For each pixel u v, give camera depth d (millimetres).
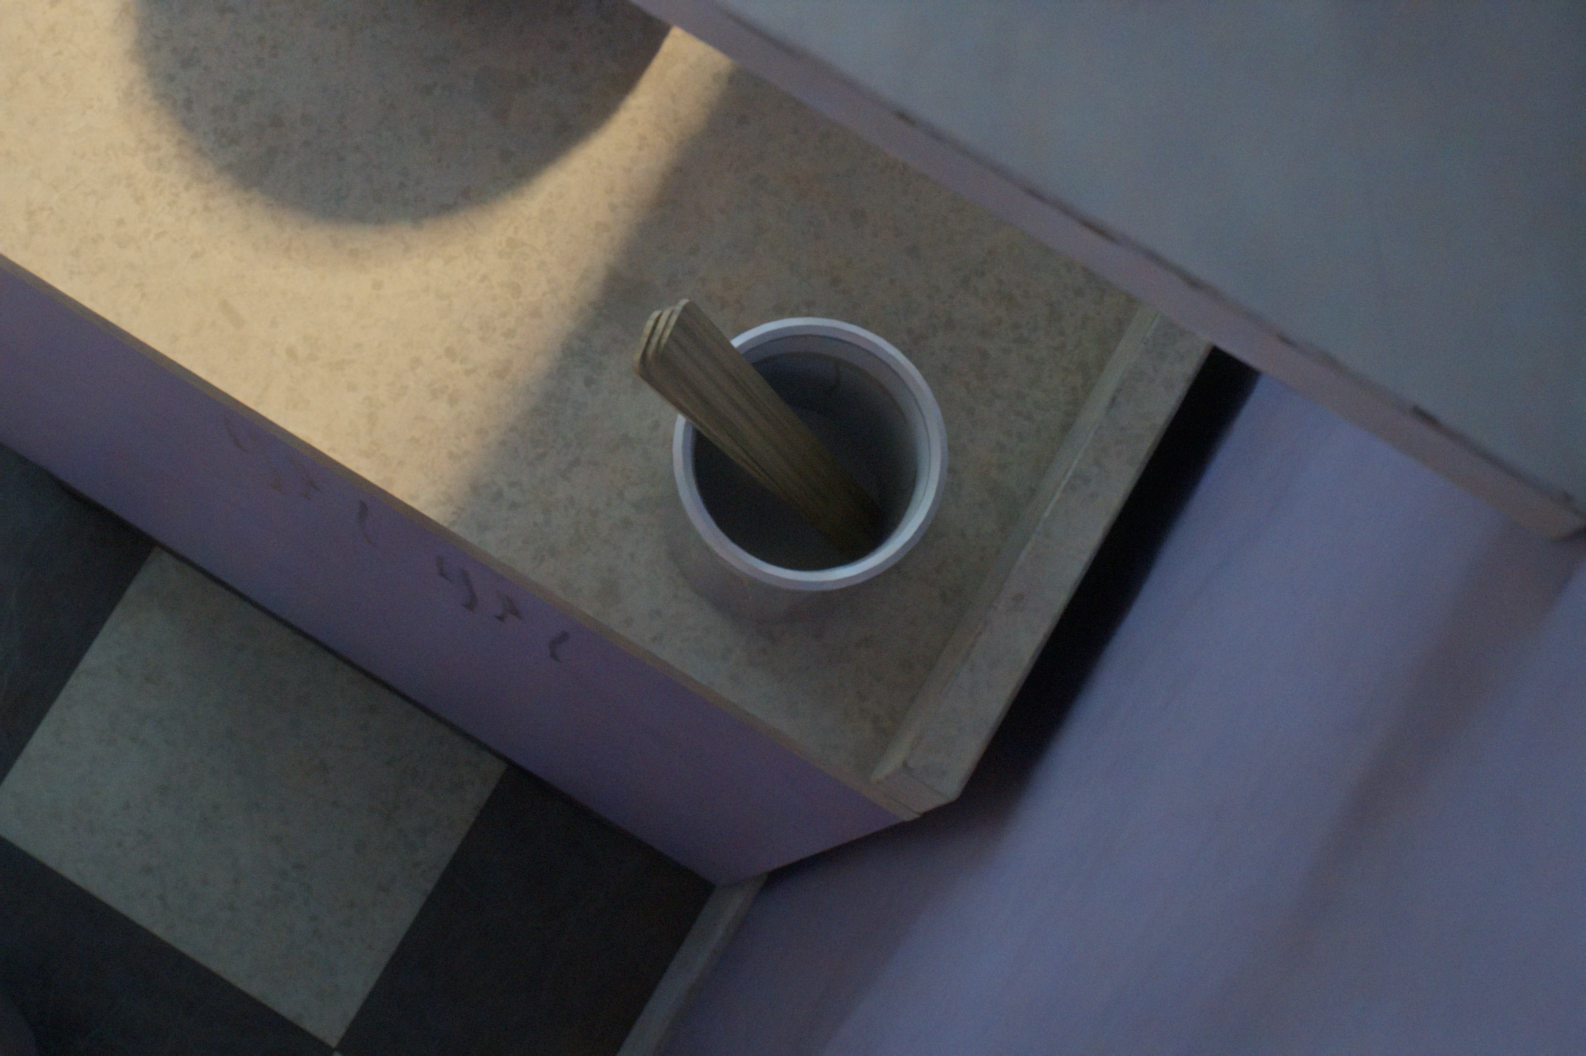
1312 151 431
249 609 1779
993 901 778
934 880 923
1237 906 504
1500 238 428
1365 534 584
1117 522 1005
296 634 1776
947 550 915
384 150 945
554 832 1748
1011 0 436
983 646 838
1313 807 493
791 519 910
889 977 891
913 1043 768
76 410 1267
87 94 948
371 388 925
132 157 943
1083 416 903
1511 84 434
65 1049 1712
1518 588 446
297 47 953
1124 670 792
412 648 1379
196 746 1758
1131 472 851
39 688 1765
